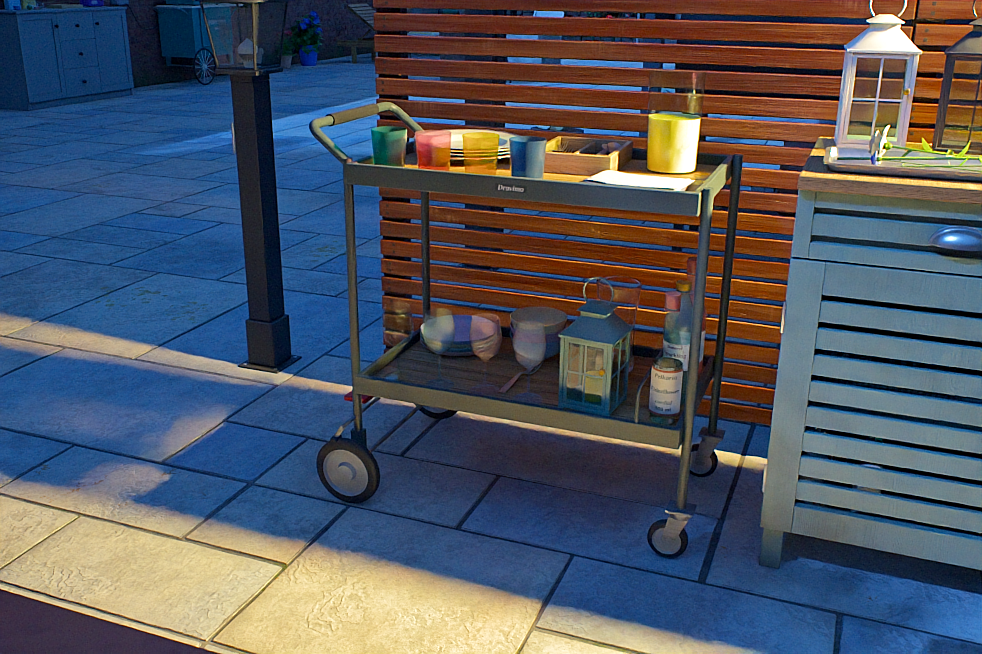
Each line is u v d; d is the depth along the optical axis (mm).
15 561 2151
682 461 2092
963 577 2124
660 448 2688
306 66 13234
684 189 2008
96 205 5382
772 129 2357
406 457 2636
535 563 2161
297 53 13245
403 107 2695
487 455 2642
